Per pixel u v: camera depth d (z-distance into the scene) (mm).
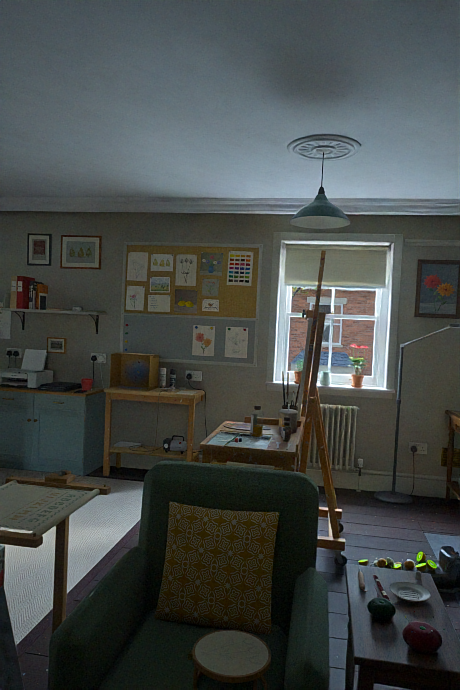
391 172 3457
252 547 1607
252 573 1582
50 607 2460
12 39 2032
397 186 3772
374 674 1224
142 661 1418
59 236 5022
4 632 1178
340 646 2271
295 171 3534
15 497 1605
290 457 2362
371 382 4707
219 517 1664
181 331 4825
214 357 4778
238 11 1784
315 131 2815
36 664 2058
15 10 1840
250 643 1369
